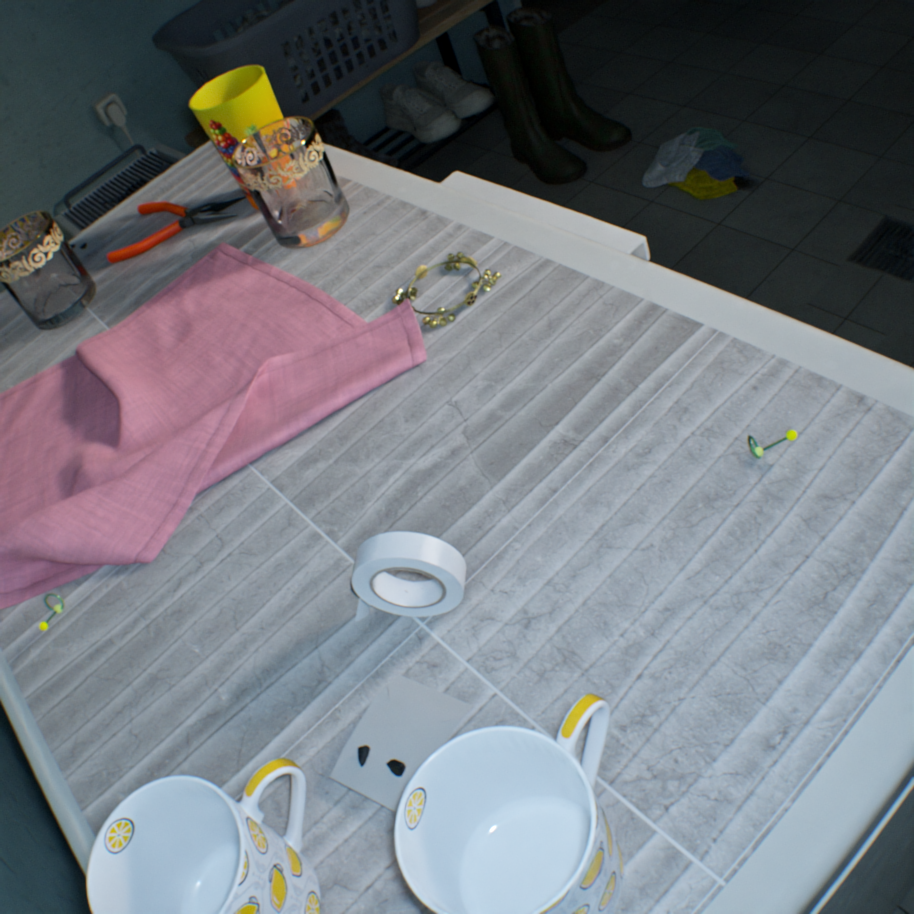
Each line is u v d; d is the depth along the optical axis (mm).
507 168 2444
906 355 1576
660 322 609
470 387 624
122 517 616
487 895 382
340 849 423
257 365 718
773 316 584
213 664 527
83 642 572
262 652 523
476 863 394
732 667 426
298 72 1922
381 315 714
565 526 519
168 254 903
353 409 647
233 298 800
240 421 674
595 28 2904
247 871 346
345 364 681
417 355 652
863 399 510
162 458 646
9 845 634
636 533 499
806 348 555
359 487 592
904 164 1944
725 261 1908
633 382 579
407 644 496
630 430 552
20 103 1900
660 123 2369
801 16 2564
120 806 380
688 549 481
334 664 502
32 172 1983
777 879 353
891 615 415
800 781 377
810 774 377
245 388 675
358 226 819
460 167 2526
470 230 757
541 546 514
